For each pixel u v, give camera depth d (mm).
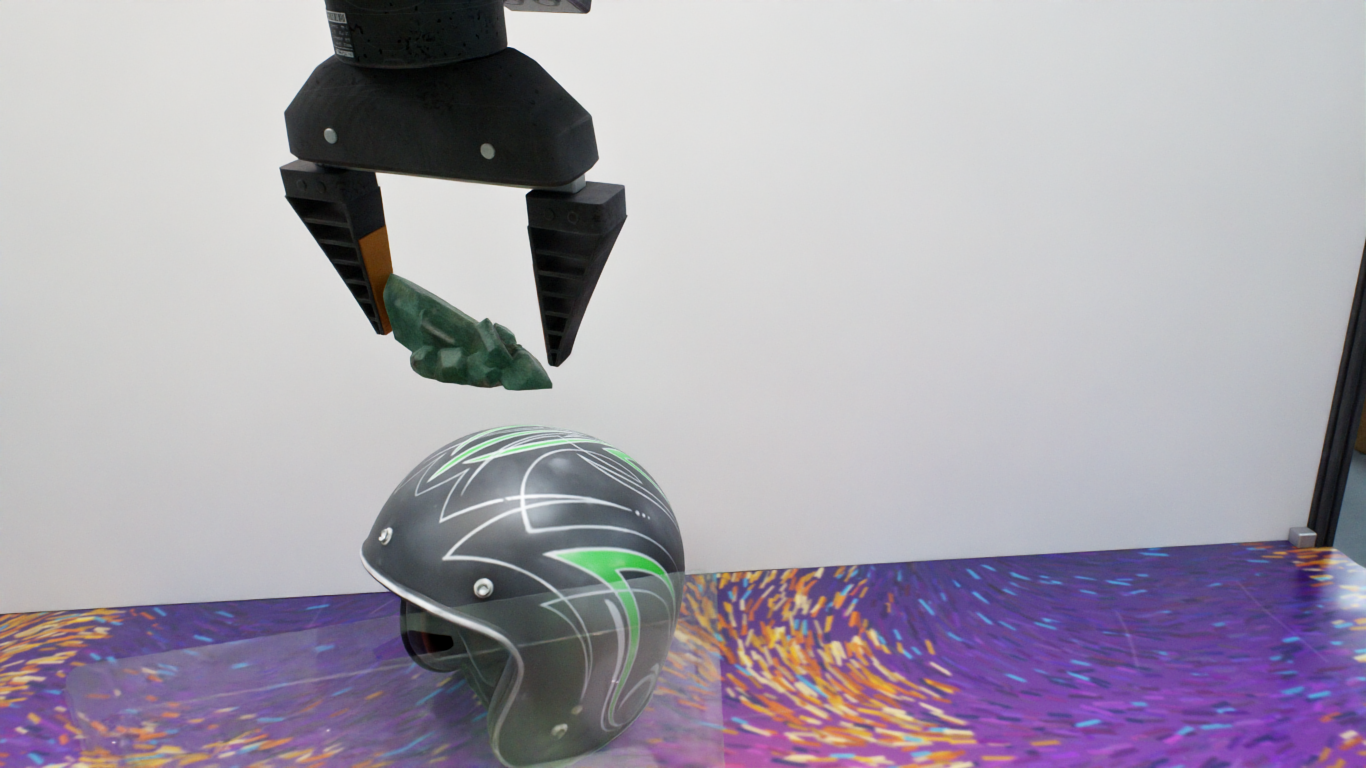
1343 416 931
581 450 731
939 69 828
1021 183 864
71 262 871
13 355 901
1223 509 986
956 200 868
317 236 373
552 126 303
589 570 668
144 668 889
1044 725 745
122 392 916
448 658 816
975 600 922
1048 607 904
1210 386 938
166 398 919
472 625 640
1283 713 743
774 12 809
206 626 954
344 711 810
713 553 992
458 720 790
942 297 900
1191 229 882
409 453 945
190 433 932
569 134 308
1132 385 935
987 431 950
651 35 813
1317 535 978
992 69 828
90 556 978
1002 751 719
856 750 729
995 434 951
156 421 927
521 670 655
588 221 317
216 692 846
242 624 954
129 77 816
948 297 900
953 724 752
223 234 865
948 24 815
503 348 352
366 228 369
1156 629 860
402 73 307
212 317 892
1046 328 913
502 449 705
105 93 820
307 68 816
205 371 910
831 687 805
